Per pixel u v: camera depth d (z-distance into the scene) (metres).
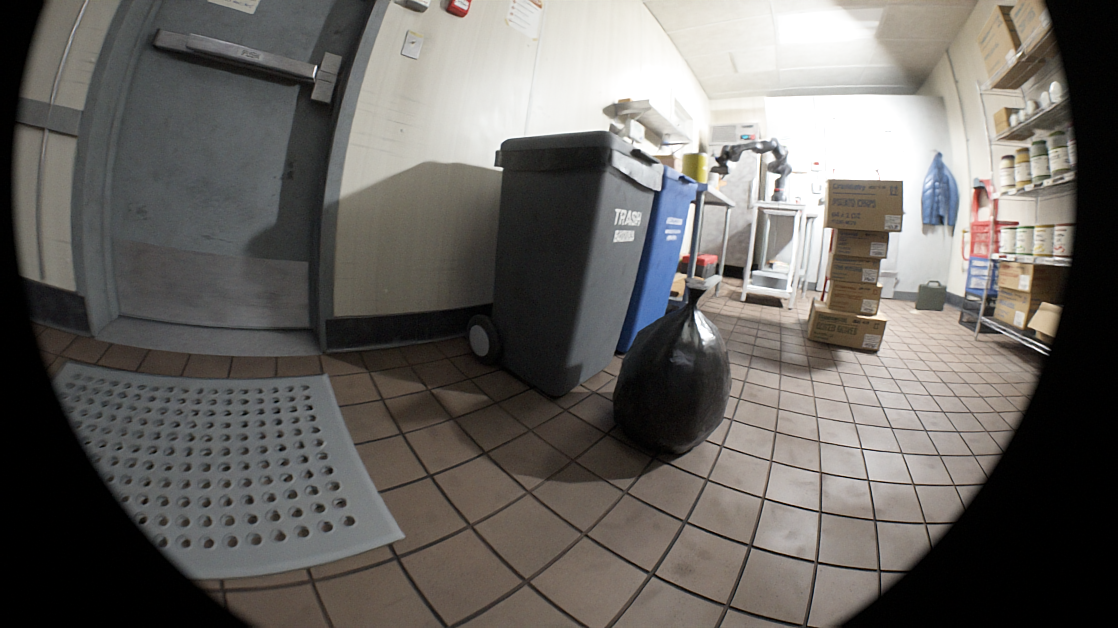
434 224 1.113
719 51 2.948
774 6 1.928
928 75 1.503
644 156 0.888
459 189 1.192
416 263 1.057
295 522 0.172
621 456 0.545
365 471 0.363
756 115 3.768
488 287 1.312
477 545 0.264
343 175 0.852
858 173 2.107
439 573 0.188
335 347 0.792
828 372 0.782
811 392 0.682
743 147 1.965
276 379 0.515
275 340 0.690
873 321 0.877
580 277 0.788
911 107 1.625
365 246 0.912
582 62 1.763
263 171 0.746
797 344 1.133
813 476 0.313
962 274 0.903
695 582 0.159
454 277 1.181
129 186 0.349
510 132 1.376
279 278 0.780
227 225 0.645
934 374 0.407
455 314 1.170
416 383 0.764
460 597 0.149
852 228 1.097
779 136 2.869
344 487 0.301
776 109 2.911
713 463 0.476
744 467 0.431
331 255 0.812
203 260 0.566
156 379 0.224
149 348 0.283
